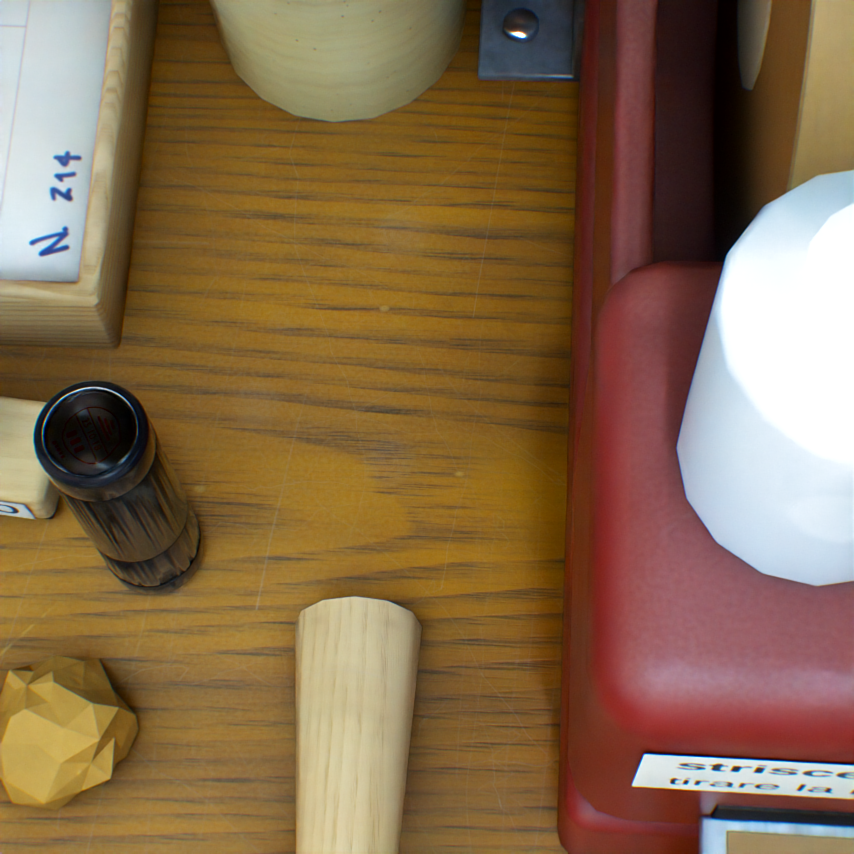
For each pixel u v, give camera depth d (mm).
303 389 476
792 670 295
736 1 401
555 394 473
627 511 306
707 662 295
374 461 468
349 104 494
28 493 447
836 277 241
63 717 421
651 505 305
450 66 507
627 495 307
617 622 301
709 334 259
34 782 422
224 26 486
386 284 485
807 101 300
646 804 355
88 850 438
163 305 485
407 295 484
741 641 296
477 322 481
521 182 494
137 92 491
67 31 507
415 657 436
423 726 445
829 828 360
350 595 457
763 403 246
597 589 307
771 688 295
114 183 467
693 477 291
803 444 245
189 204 495
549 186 493
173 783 442
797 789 329
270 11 456
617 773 334
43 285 455
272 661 452
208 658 452
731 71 404
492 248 488
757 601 298
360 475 467
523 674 448
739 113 385
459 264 486
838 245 242
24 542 464
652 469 307
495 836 435
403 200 494
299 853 410
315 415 473
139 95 493
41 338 476
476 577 457
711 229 432
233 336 482
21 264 484
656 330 316
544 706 445
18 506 450
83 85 501
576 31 481
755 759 309
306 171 497
